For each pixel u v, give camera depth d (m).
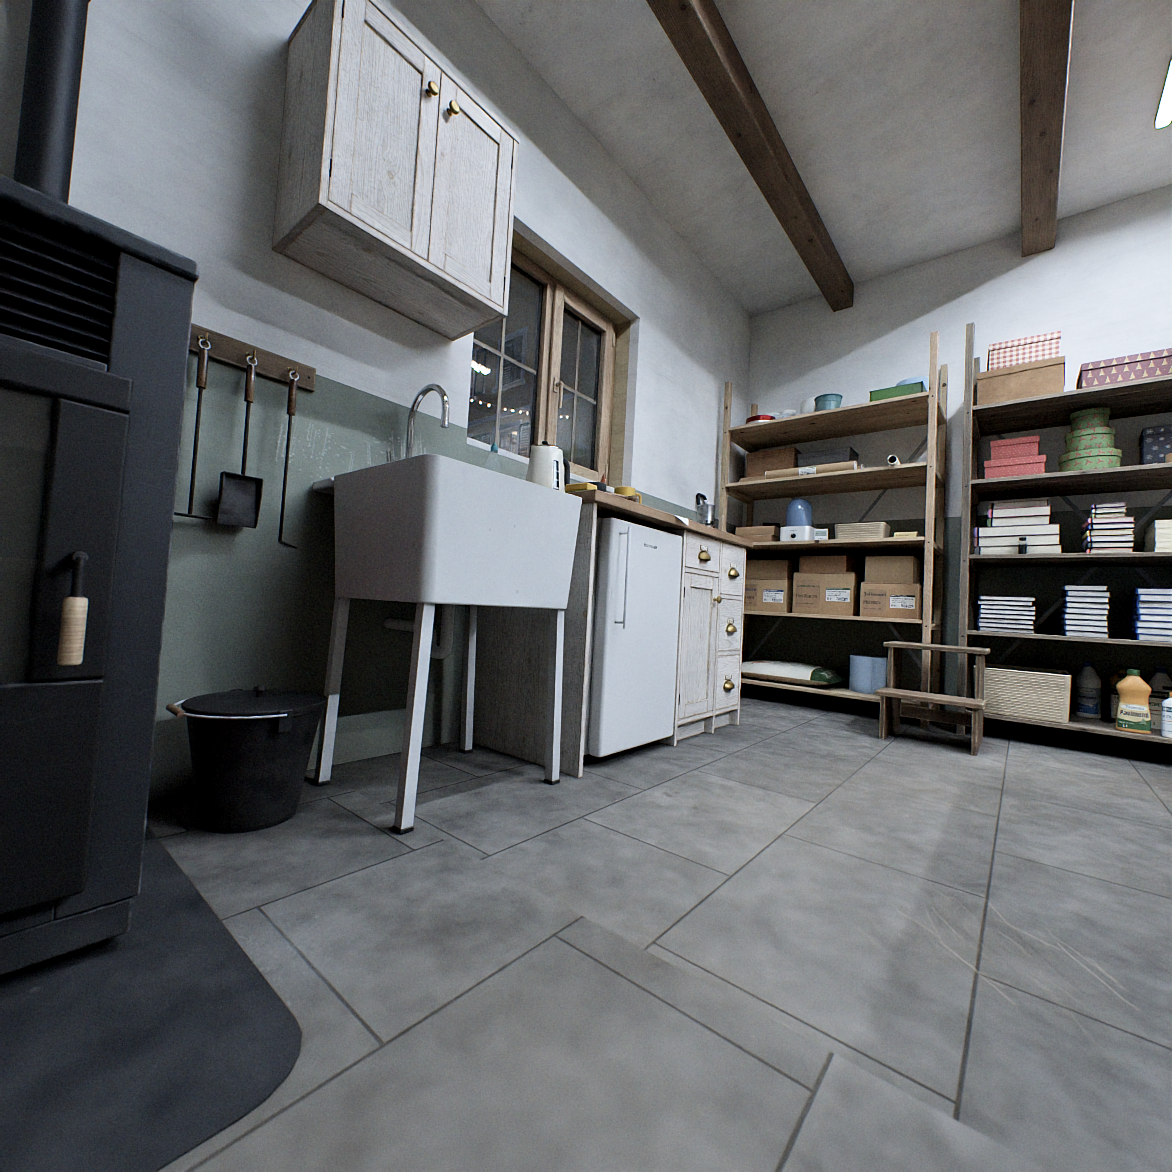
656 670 1.986
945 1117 0.579
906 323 3.361
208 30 1.365
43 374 0.669
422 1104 0.560
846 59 2.147
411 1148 0.515
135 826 0.772
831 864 1.161
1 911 0.648
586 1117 0.556
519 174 2.198
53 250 0.721
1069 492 2.744
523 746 1.809
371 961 0.773
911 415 3.123
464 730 1.841
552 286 2.573
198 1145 0.506
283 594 1.523
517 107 2.185
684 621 2.146
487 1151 0.516
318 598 1.598
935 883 1.102
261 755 1.150
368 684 1.724
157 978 0.714
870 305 3.504
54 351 0.700
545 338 2.539
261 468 1.474
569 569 1.581
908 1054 0.661
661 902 0.973
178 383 0.803
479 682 1.979
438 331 1.891
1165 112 2.238
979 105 2.305
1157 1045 0.698
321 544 1.603
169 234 1.310
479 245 1.683
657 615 1.986
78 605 0.662
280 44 1.496
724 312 3.689
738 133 2.331
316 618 1.595
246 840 1.120
